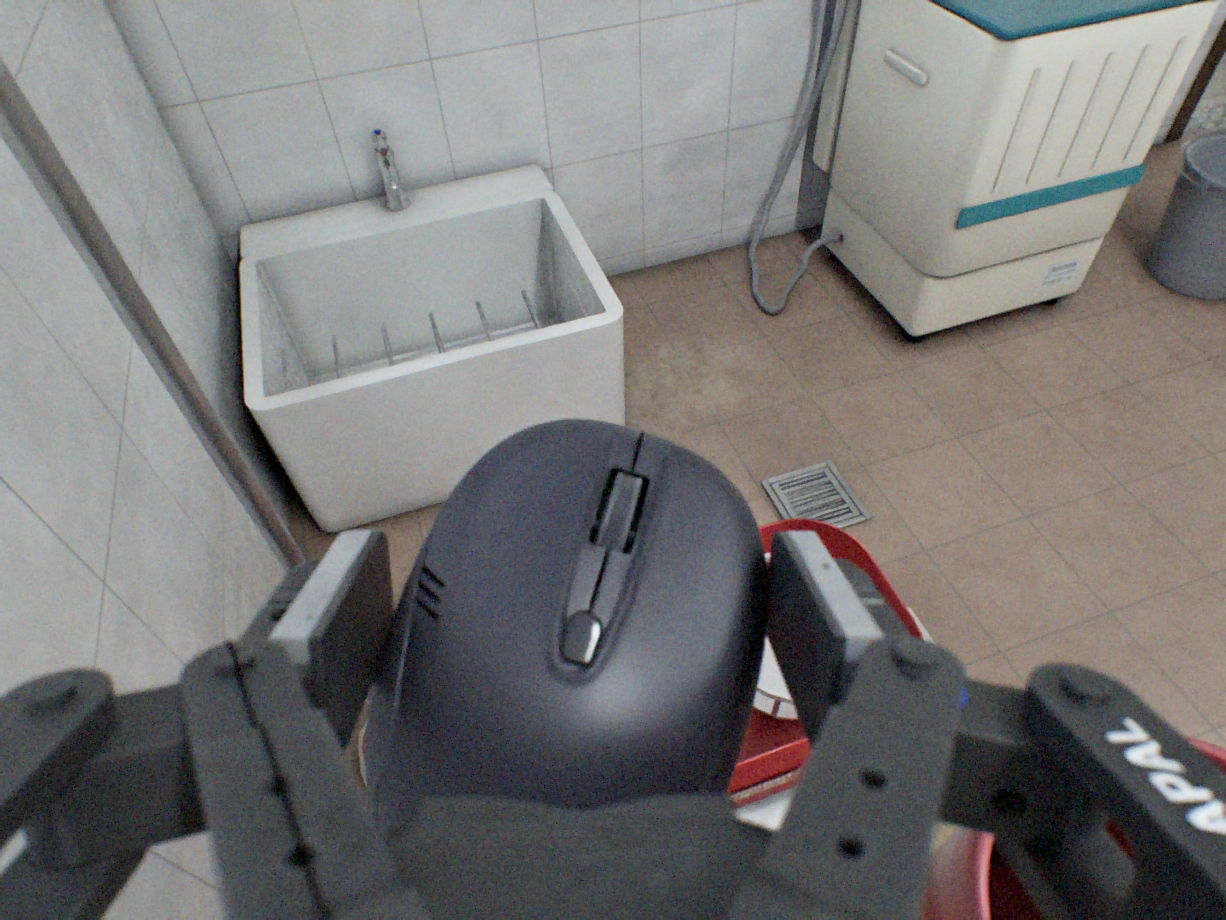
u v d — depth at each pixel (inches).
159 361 21.92
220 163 55.45
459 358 47.52
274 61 52.06
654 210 70.06
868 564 39.82
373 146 58.07
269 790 2.78
